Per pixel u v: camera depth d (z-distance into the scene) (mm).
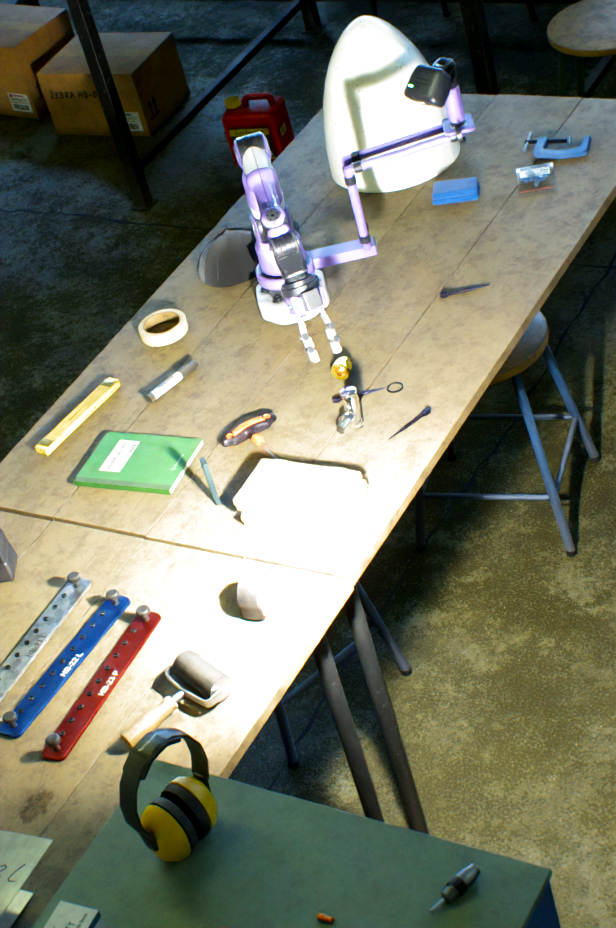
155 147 5957
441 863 2309
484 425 4609
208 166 6076
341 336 3658
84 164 6315
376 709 3370
